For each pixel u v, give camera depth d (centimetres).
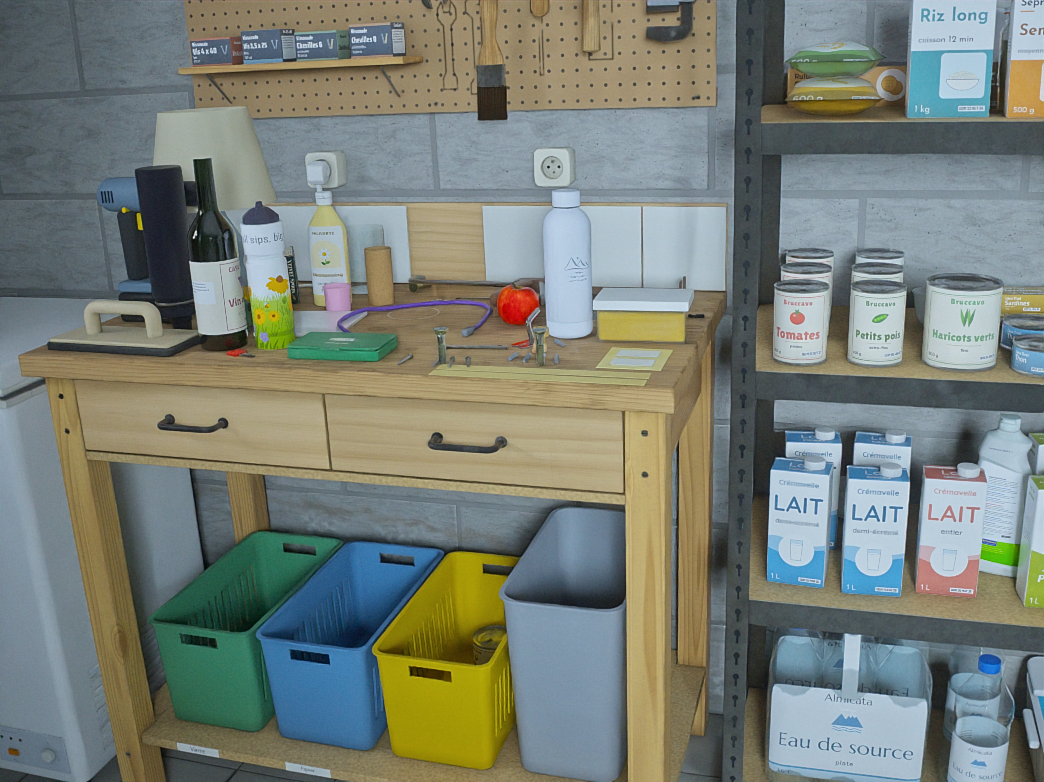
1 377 174.7
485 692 174.1
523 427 150.5
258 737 190.8
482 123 195.7
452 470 155.9
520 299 170.6
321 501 231.2
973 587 159.0
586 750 173.5
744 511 158.3
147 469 213.6
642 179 190.5
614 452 147.7
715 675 216.5
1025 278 176.9
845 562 161.3
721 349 195.7
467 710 175.9
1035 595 155.3
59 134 222.5
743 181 144.0
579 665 168.2
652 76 181.8
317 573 205.2
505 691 183.4
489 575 210.6
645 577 152.1
